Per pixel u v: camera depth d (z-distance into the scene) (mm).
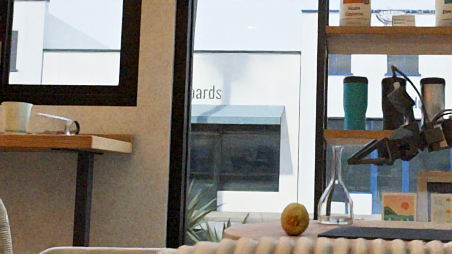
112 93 2207
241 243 148
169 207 2102
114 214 2089
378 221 1260
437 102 1831
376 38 1823
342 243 146
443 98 1843
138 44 2163
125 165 2103
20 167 2121
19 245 2095
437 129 1148
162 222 2078
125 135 2079
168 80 2124
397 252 142
